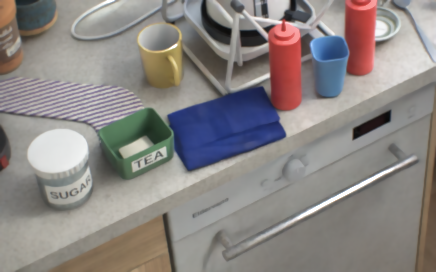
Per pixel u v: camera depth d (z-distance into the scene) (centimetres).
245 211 205.6
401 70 202.9
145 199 185.3
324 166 209.5
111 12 219.3
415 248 249.6
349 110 197.6
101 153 193.2
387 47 207.3
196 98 201.2
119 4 220.9
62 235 181.1
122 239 192.1
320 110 197.1
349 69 202.3
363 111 200.1
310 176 209.7
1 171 191.8
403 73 202.3
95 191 187.3
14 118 200.5
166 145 187.1
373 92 199.4
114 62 209.2
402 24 211.5
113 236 184.5
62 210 184.8
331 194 217.5
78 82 206.0
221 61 207.5
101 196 186.4
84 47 212.7
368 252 239.5
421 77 203.1
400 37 209.0
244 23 199.3
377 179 211.7
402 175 227.1
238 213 204.8
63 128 198.0
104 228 182.0
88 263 191.2
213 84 202.2
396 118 212.1
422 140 222.8
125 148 191.1
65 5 221.7
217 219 201.8
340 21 213.2
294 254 224.1
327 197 209.0
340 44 196.2
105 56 210.5
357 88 200.3
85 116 199.2
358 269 241.8
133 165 185.9
